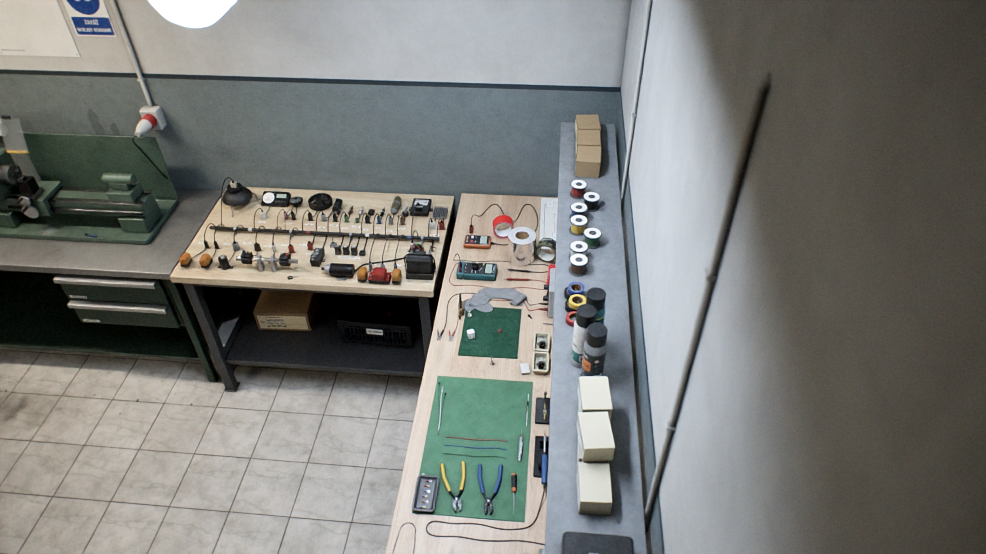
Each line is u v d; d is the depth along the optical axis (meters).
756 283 1.018
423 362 3.738
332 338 3.881
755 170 1.053
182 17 0.952
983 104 0.503
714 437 1.210
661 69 2.042
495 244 3.420
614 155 3.070
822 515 0.743
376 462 3.564
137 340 3.982
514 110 3.410
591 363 2.043
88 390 3.950
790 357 0.864
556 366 2.181
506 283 3.210
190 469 3.555
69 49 3.431
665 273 1.789
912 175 0.596
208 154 3.769
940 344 0.541
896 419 0.601
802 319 0.831
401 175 3.732
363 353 3.794
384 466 3.546
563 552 1.674
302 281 3.277
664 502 1.636
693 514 1.336
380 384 3.941
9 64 3.525
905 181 0.608
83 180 3.786
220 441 3.678
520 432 2.598
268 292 3.963
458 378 2.795
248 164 3.786
